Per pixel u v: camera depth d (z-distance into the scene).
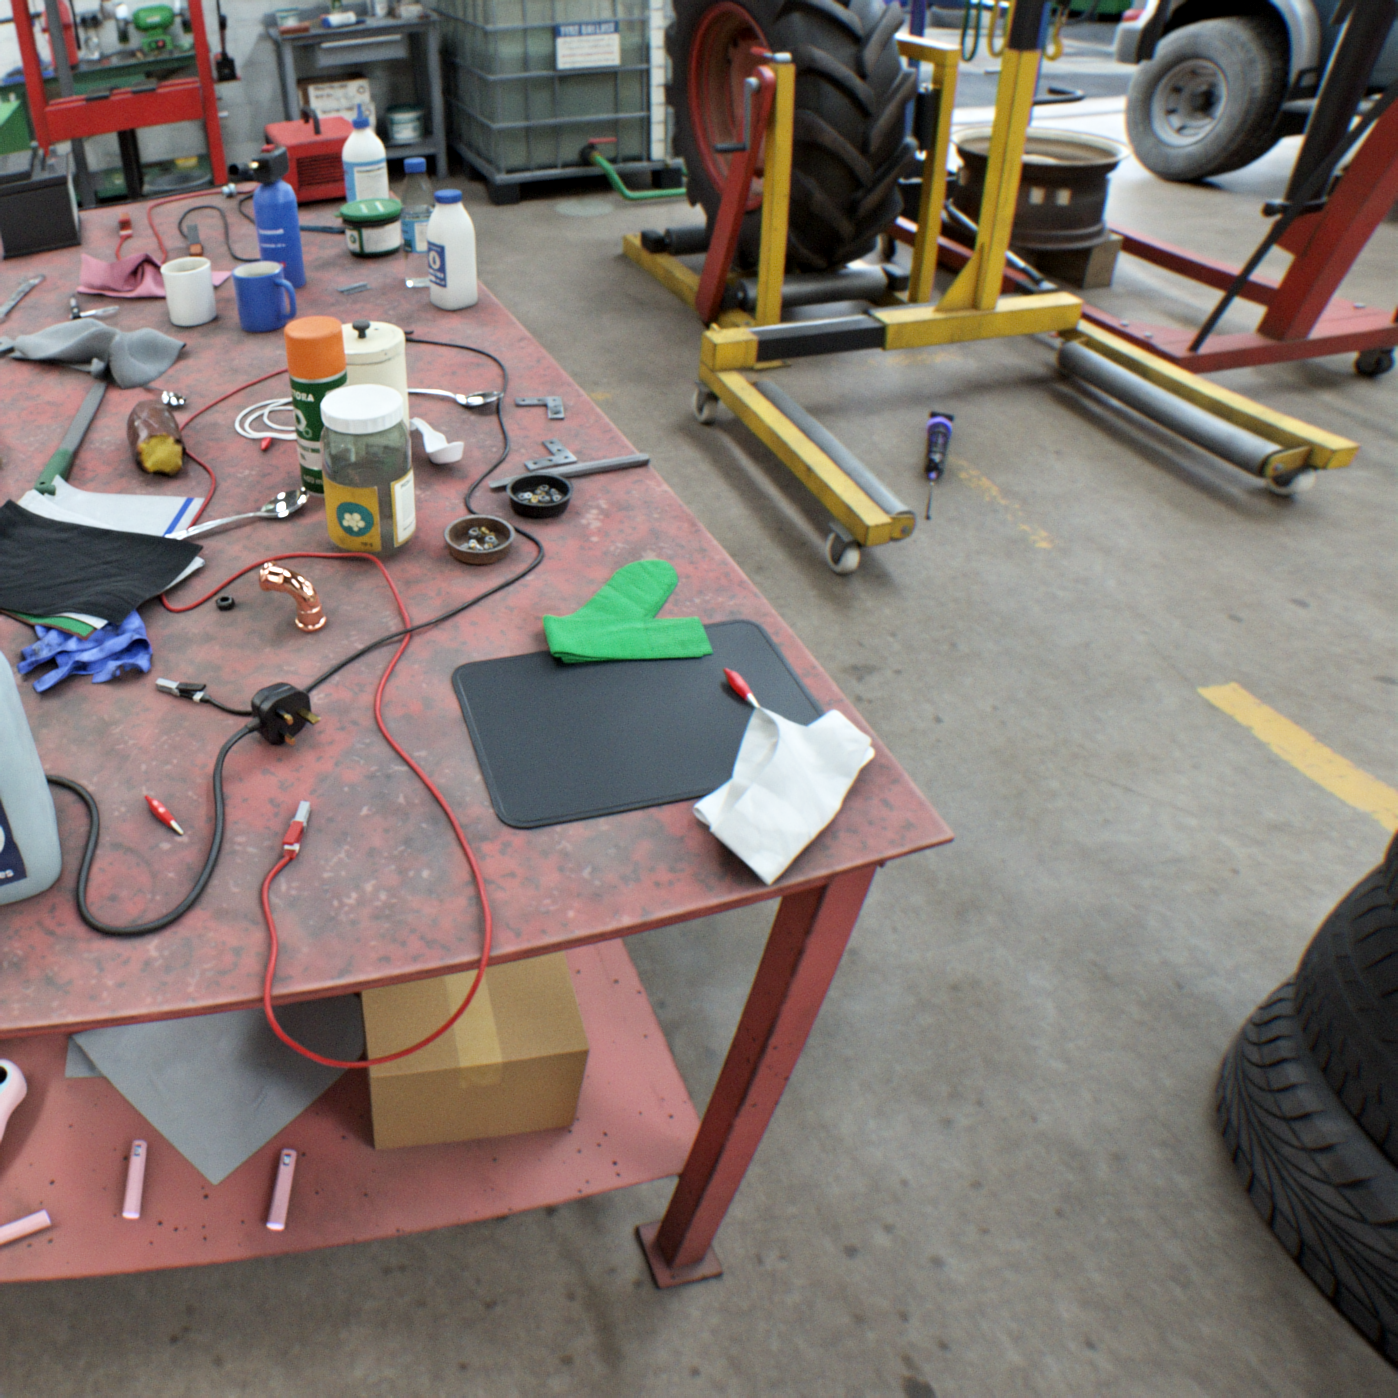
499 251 4.591
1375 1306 0.977
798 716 0.830
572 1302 1.160
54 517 1.288
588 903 0.719
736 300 3.521
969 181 3.583
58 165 2.340
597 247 4.491
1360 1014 0.977
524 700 0.910
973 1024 1.353
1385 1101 0.948
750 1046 0.902
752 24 3.237
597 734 0.859
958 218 3.235
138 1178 1.212
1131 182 4.556
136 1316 1.232
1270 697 1.748
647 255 4.130
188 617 1.094
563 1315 1.148
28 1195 1.220
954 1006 1.386
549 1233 1.245
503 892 0.742
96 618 1.075
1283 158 4.576
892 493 2.293
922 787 1.761
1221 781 1.611
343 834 0.817
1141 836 1.553
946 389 3.010
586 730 0.866
